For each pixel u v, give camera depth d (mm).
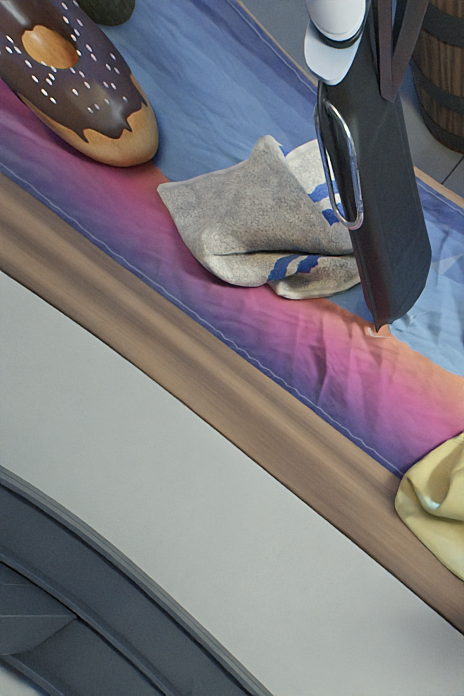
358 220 381
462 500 386
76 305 539
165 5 625
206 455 479
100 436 493
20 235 561
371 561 432
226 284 540
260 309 527
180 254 553
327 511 451
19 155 582
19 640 401
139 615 422
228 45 616
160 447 485
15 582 422
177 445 485
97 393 508
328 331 512
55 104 547
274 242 504
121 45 613
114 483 476
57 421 500
